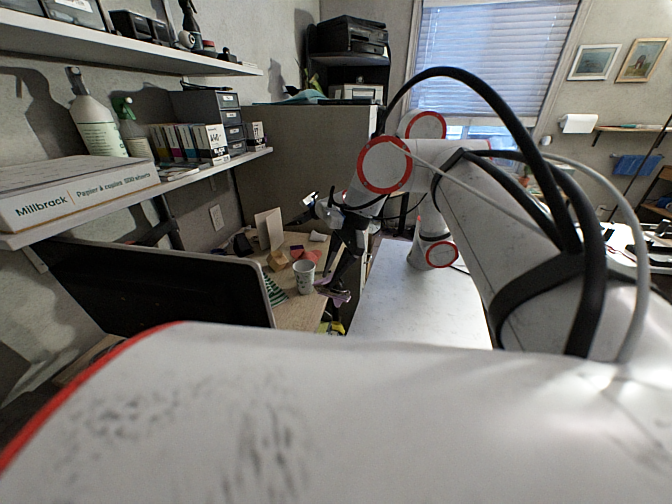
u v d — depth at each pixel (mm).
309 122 1076
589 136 2368
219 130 789
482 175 251
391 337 790
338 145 1099
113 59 618
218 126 783
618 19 1966
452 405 61
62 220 424
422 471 50
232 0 1150
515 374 72
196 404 61
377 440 55
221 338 86
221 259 401
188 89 815
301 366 72
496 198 211
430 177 347
